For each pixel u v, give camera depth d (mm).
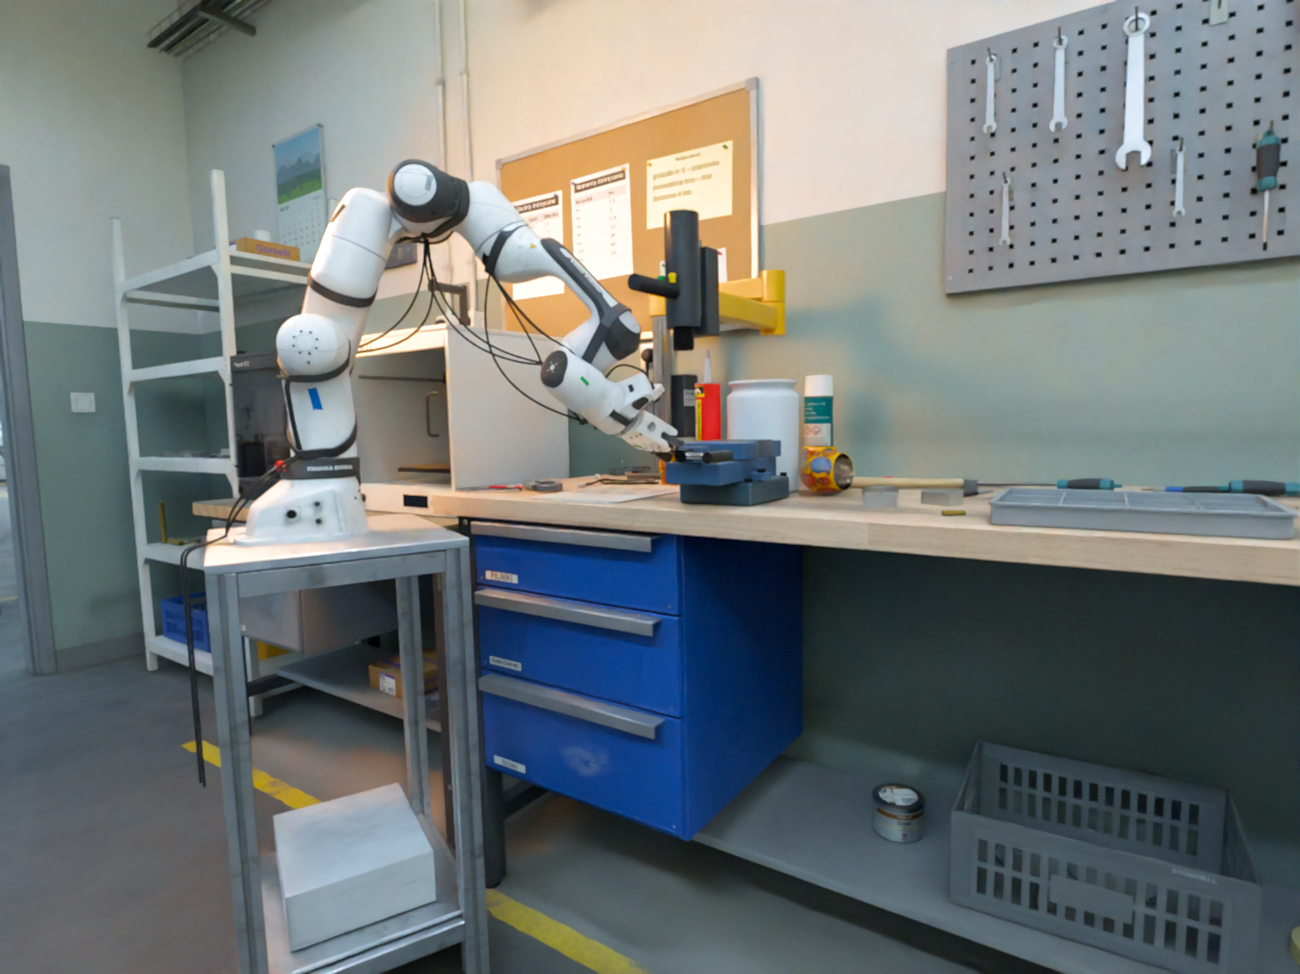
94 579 3127
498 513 1374
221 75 3136
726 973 1306
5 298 2847
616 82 1955
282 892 1263
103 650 3158
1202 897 994
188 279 2770
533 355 1903
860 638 1698
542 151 2107
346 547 1145
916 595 1615
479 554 1467
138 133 3206
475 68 2253
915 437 1586
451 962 1346
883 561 1651
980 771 1421
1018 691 1510
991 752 1407
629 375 2015
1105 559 813
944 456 1555
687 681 1230
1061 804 1481
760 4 1702
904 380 1589
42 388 2954
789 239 1713
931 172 1519
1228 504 881
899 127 1548
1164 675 1360
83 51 3024
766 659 1495
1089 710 1437
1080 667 1440
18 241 2871
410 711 1574
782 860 1320
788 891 1532
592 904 1505
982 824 1145
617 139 1955
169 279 2760
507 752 1471
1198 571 765
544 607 1328
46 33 2917
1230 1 1200
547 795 1955
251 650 2505
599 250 2021
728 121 1763
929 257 1537
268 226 3018
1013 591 1500
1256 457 1255
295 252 2680
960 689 1578
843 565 1707
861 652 1700
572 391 1245
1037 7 1382
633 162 1932
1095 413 1388
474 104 2268
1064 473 1427
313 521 1226
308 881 1205
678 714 1217
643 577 1233
